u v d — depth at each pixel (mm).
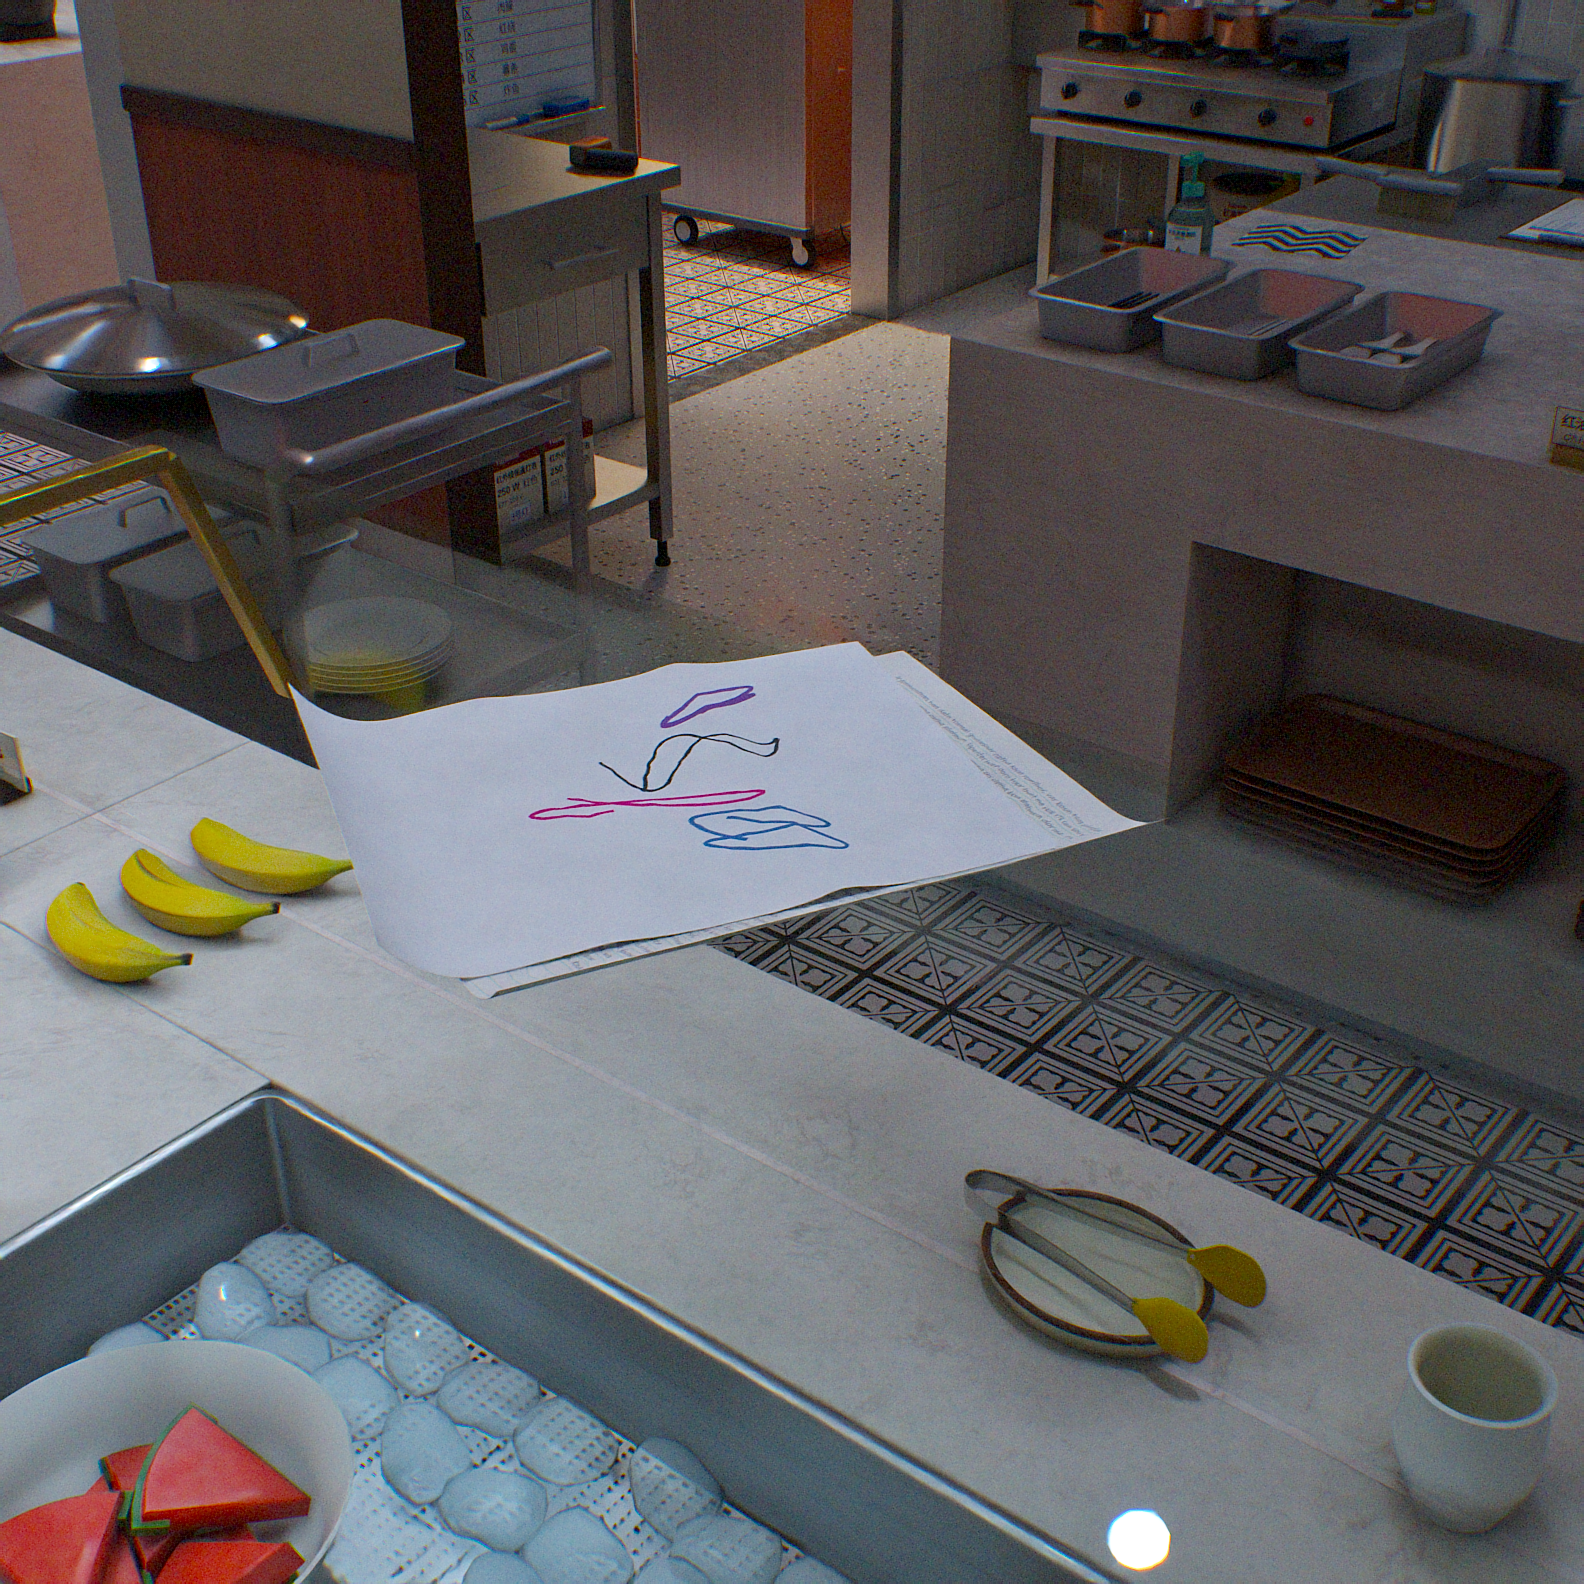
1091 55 5511
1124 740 3048
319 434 2551
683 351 5856
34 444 5221
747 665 976
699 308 6221
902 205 5996
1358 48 5404
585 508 2797
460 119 3565
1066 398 2879
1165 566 2884
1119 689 3017
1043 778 879
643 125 6686
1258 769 3020
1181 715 2991
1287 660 3240
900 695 947
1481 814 2903
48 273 5320
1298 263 3279
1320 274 3224
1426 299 2880
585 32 4806
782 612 4309
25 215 5222
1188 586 2877
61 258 5336
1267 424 2699
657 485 4419
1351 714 3156
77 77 5219
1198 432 2768
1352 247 3350
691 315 6158
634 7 6572
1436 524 2605
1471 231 3440
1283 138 5207
